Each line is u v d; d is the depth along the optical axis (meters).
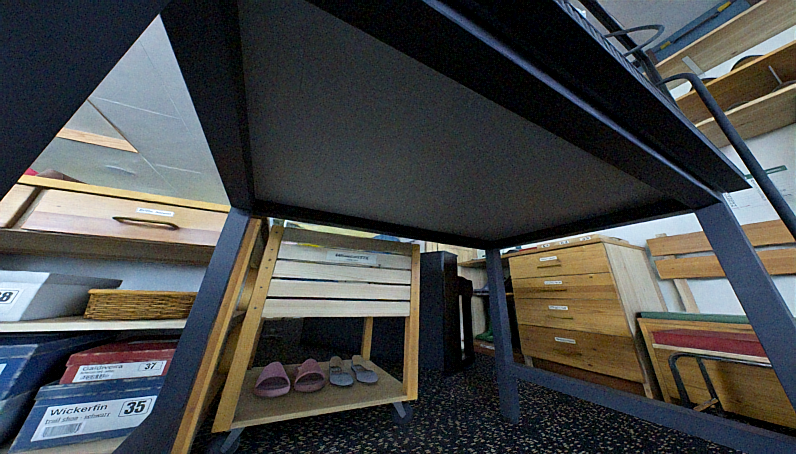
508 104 0.262
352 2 0.175
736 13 1.088
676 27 1.354
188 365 0.465
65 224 0.535
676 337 0.697
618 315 1.070
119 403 0.521
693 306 1.157
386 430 0.704
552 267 1.382
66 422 0.484
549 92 0.246
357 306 0.771
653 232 1.377
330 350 1.731
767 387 0.749
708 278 1.162
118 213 0.579
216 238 0.648
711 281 1.152
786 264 0.957
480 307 2.123
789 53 0.927
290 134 0.372
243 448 0.605
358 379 0.851
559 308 1.296
